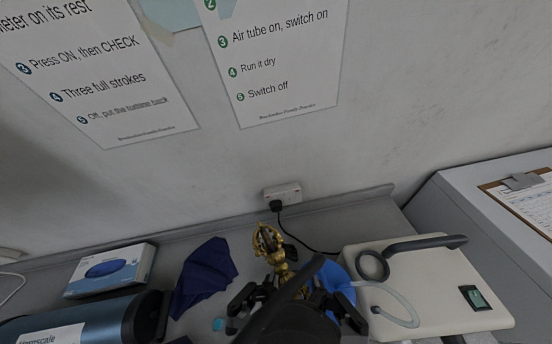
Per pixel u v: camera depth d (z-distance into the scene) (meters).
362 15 0.247
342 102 0.345
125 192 0.450
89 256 0.600
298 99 0.325
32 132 0.303
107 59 0.241
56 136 0.314
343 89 0.325
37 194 0.411
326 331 0.120
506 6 0.264
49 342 0.403
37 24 0.208
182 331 0.475
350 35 0.263
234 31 0.238
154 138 0.345
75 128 0.308
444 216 0.567
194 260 0.581
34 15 0.202
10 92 0.255
